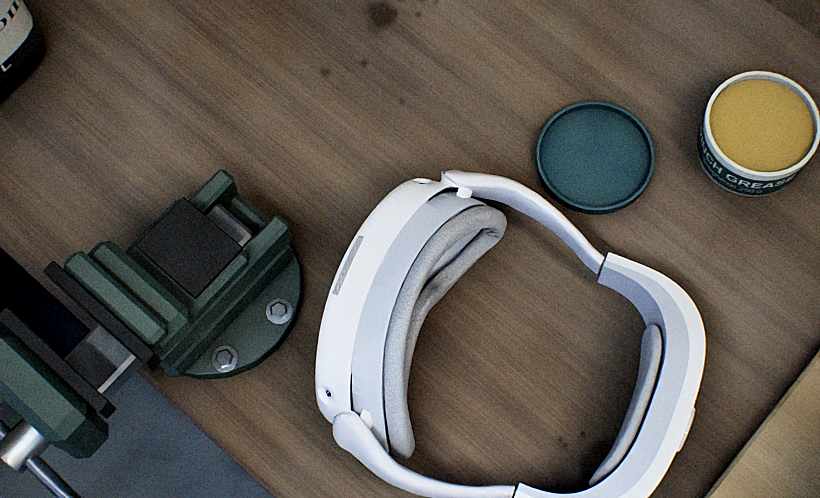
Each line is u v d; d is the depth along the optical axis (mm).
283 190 1044
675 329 922
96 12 1105
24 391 846
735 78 1012
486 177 944
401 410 880
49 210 1043
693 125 1054
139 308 864
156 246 917
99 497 1862
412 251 896
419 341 998
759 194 1022
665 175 1040
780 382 979
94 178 1052
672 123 1055
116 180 1051
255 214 982
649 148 1041
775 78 1014
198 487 1863
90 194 1047
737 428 968
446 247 896
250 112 1069
